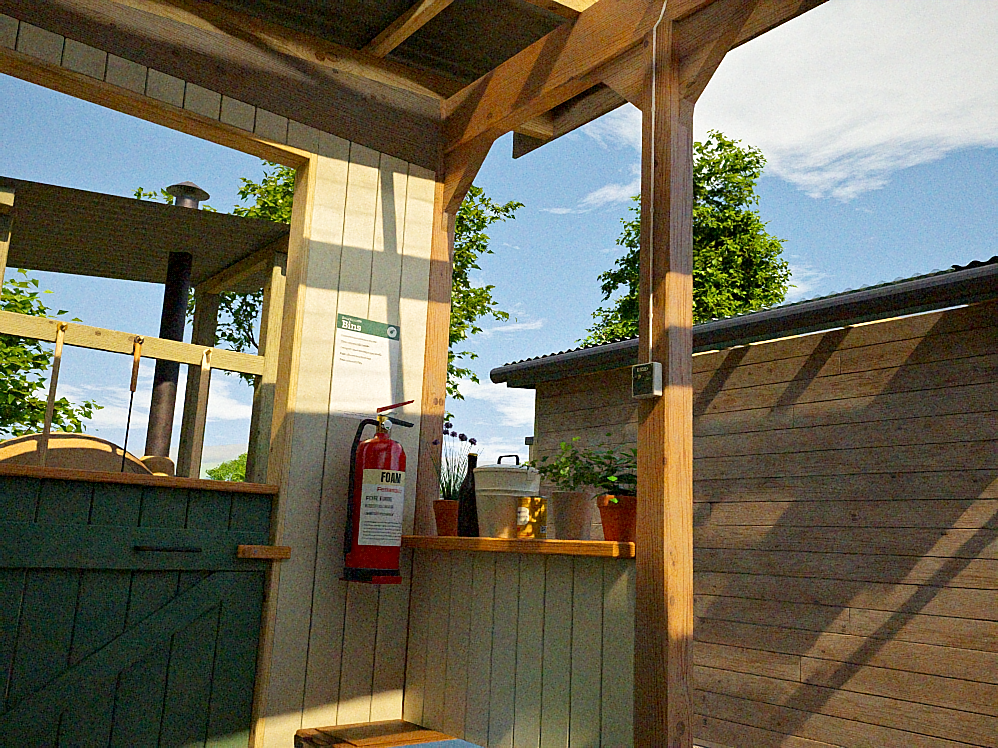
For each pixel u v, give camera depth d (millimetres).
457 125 2769
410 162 2732
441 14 2627
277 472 2352
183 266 3867
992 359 3593
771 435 4352
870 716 3759
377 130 2669
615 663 1882
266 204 19743
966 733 3458
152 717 2086
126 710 2053
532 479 2269
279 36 2525
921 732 3589
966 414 3638
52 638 1976
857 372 4059
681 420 1898
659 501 1849
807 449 4184
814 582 4052
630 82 2176
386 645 2466
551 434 5653
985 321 3637
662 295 1935
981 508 3538
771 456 4333
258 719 2212
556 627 2041
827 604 3986
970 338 3674
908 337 3881
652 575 1834
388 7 2552
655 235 1981
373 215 2620
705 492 4615
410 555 2552
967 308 3702
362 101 2648
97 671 2006
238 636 2235
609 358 4949
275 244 3754
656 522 1847
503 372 5679
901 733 3650
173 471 3729
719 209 15898
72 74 2128
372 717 2412
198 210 3370
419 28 2692
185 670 2145
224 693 2196
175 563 2139
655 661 1793
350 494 2329
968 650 3495
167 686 2116
